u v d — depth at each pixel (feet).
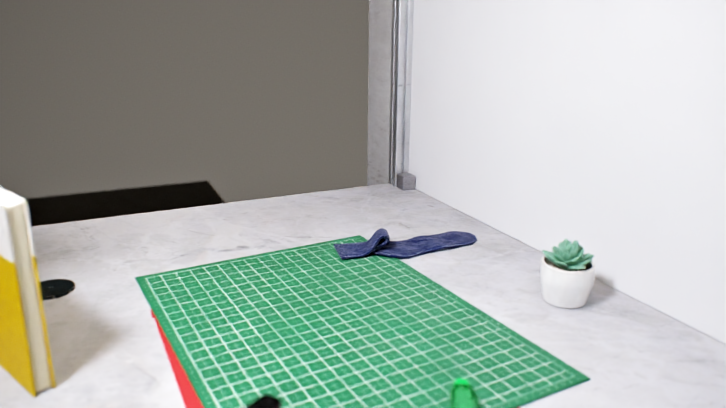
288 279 3.570
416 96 5.224
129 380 2.614
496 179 4.365
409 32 5.140
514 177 4.184
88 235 4.274
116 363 2.738
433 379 2.614
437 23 4.811
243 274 3.634
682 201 3.044
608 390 2.564
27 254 2.378
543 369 2.691
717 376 2.666
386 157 6.764
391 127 5.412
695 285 3.033
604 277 3.560
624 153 3.329
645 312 3.227
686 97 2.959
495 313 3.207
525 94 3.988
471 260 3.882
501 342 2.907
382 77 6.640
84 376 2.641
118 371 2.678
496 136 4.309
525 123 4.020
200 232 4.342
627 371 2.699
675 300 3.146
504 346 2.873
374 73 6.810
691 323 3.078
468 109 4.571
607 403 2.479
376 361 2.745
